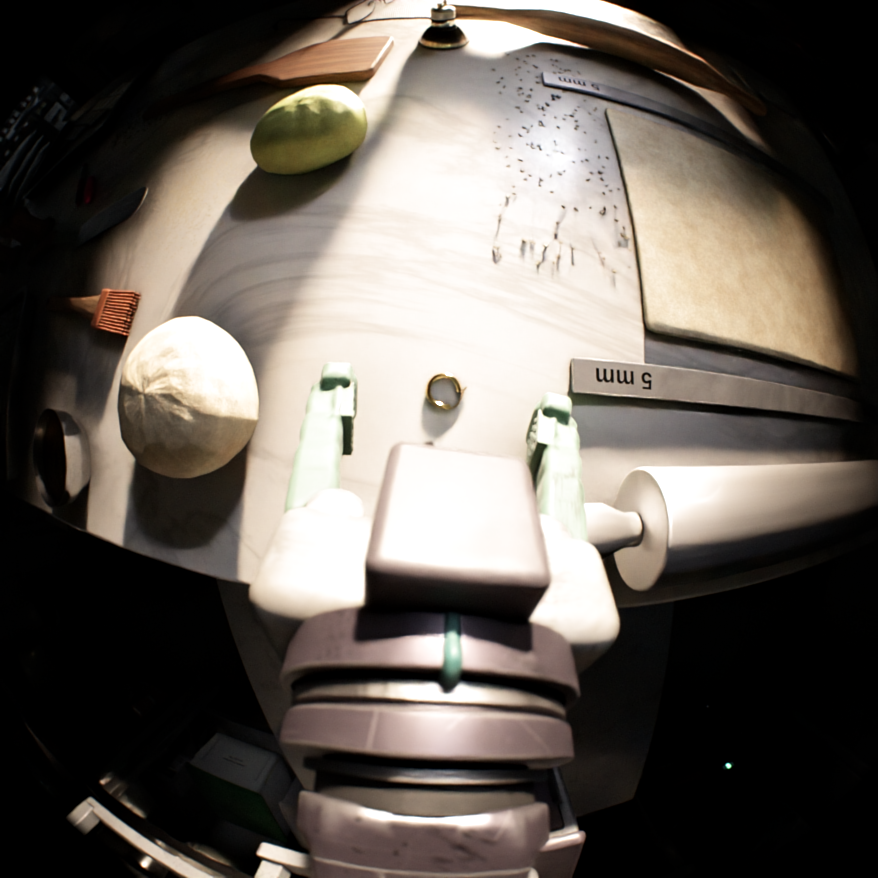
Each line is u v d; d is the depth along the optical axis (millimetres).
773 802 309
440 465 76
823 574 1018
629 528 159
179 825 450
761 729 693
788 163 202
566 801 192
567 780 348
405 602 57
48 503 171
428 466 75
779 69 333
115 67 503
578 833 147
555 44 208
